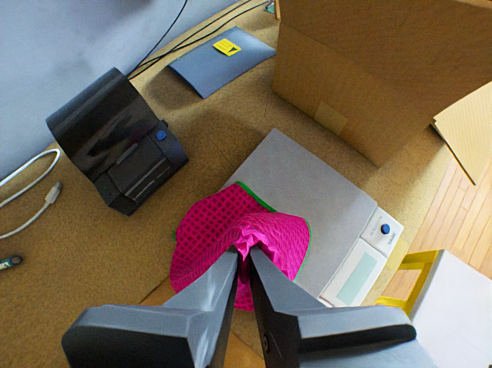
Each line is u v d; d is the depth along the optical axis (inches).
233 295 3.95
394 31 6.48
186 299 2.77
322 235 11.47
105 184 10.87
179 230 11.22
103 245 12.56
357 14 6.86
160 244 12.73
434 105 7.95
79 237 12.64
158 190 13.69
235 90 15.95
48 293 11.54
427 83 7.32
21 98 11.91
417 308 11.68
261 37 17.89
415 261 15.02
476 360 10.86
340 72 10.72
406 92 8.61
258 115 15.31
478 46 5.44
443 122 9.11
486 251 42.95
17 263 11.84
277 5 9.68
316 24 8.76
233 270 3.84
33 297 11.47
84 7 11.47
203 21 18.71
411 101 8.84
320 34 9.24
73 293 11.58
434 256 13.23
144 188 12.24
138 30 14.73
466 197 46.87
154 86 16.14
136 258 12.43
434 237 43.89
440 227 44.62
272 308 2.71
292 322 1.98
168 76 16.44
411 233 13.03
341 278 11.18
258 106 15.54
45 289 11.60
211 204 11.17
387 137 11.85
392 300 30.01
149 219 13.15
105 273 12.05
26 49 10.94
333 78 11.38
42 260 12.11
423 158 14.67
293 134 14.92
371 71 9.18
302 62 11.89
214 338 2.64
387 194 13.80
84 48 12.67
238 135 14.84
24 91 11.81
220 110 15.41
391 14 6.07
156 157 11.34
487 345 11.08
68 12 11.16
